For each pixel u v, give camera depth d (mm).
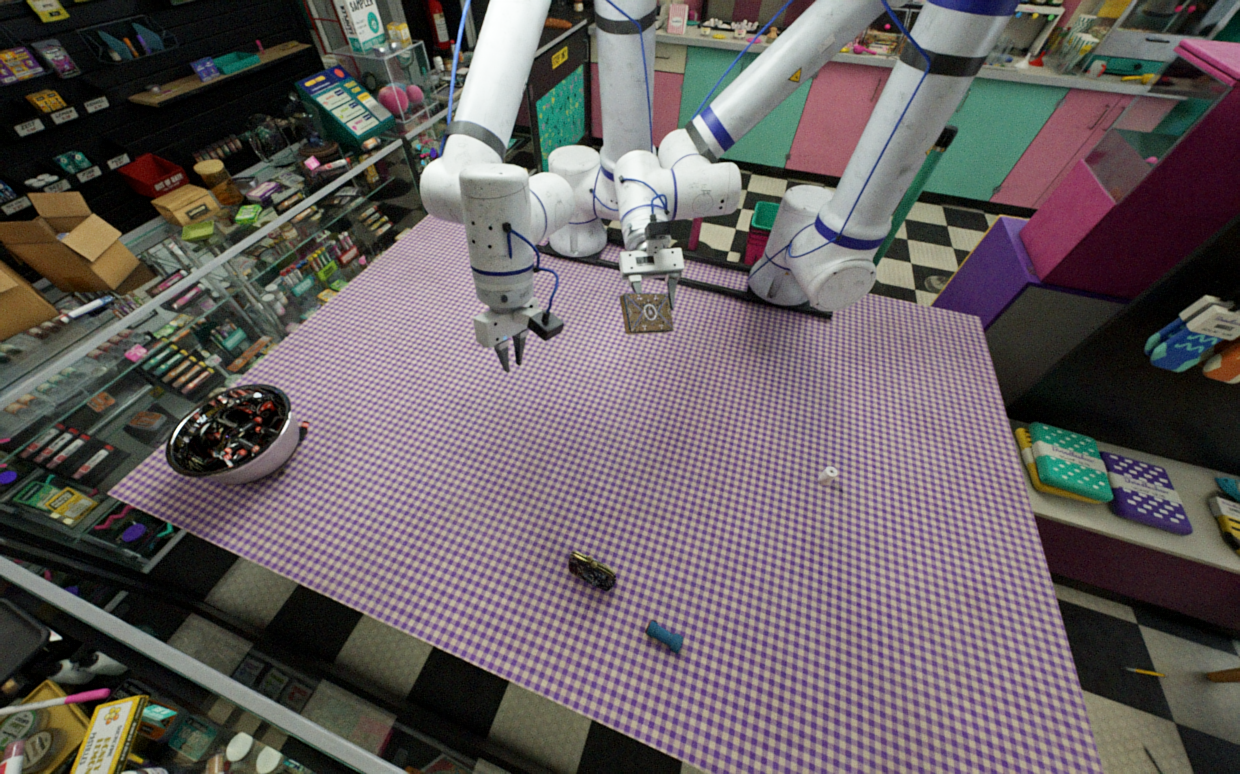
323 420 1061
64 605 741
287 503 927
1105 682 1477
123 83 2270
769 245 1250
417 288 1377
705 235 3148
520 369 1169
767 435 1046
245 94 2802
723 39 3128
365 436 1033
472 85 746
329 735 637
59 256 1162
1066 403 1520
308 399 1100
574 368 1173
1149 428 1484
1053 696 728
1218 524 1396
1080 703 723
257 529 892
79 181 2102
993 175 3166
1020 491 961
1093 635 1565
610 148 1138
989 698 726
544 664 750
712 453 1013
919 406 1105
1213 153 1207
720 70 3259
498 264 644
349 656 1503
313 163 1738
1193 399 1364
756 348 1227
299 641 1530
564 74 3180
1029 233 1727
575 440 1032
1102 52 2648
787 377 1161
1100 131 2811
